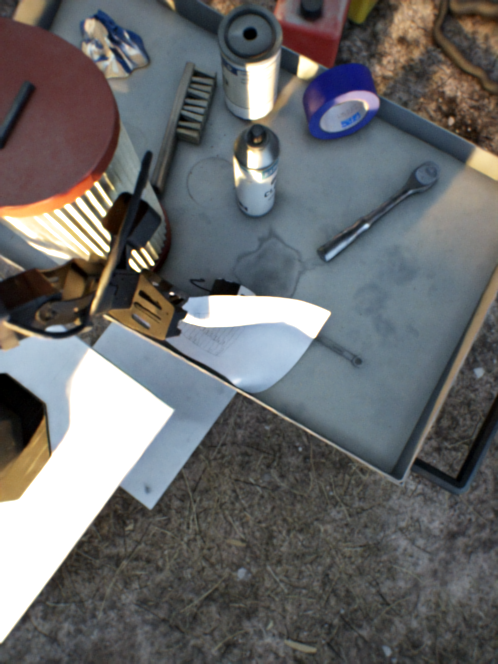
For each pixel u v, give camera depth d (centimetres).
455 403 145.7
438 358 66.0
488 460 143.6
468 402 145.7
